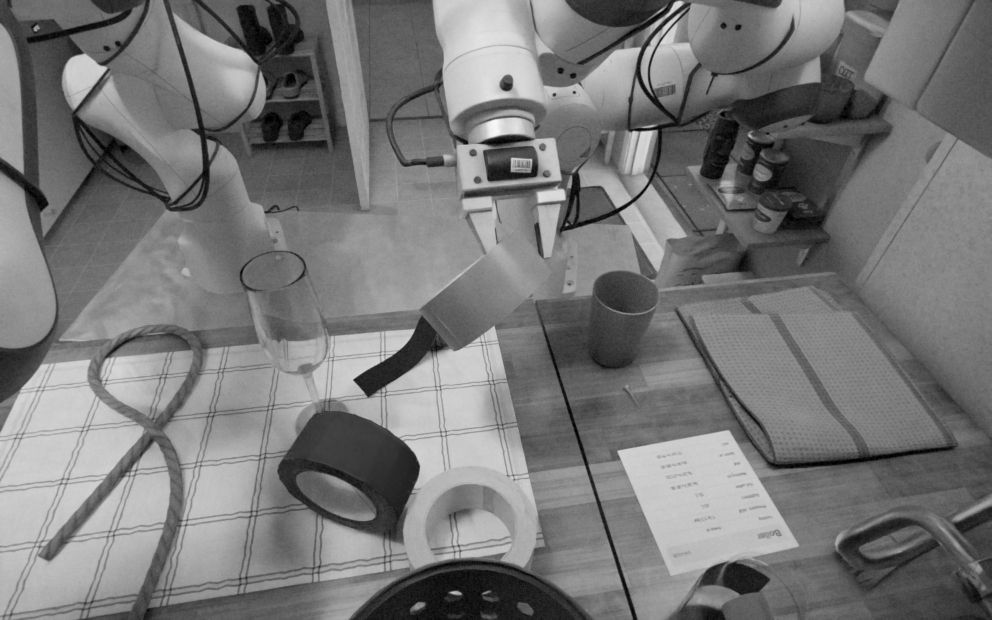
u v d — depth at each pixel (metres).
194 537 0.512
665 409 0.630
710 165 1.572
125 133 0.773
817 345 0.684
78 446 0.578
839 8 0.630
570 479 0.564
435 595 0.401
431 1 4.818
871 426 0.597
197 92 0.736
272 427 0.600
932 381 0.669
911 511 0.322
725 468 0.577
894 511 0.332
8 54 0.313
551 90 0.694
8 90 0.301
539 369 0.668
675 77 0.769
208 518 0.525
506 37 0.464
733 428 0.613
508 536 0.519
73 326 0.907
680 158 2.907
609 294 0.671
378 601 0.372
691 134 3.107
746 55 0.601
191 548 0.505
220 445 0.582
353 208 2.504
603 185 2.693
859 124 1.197
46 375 0.644
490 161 0.464
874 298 0.752
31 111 0.317
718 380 0.657
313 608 0.472
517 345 0.696
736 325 0.704
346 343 0.689
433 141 2.978
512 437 0.597
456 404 0.626
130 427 0.596
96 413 0.608
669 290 0.777
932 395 0.653
